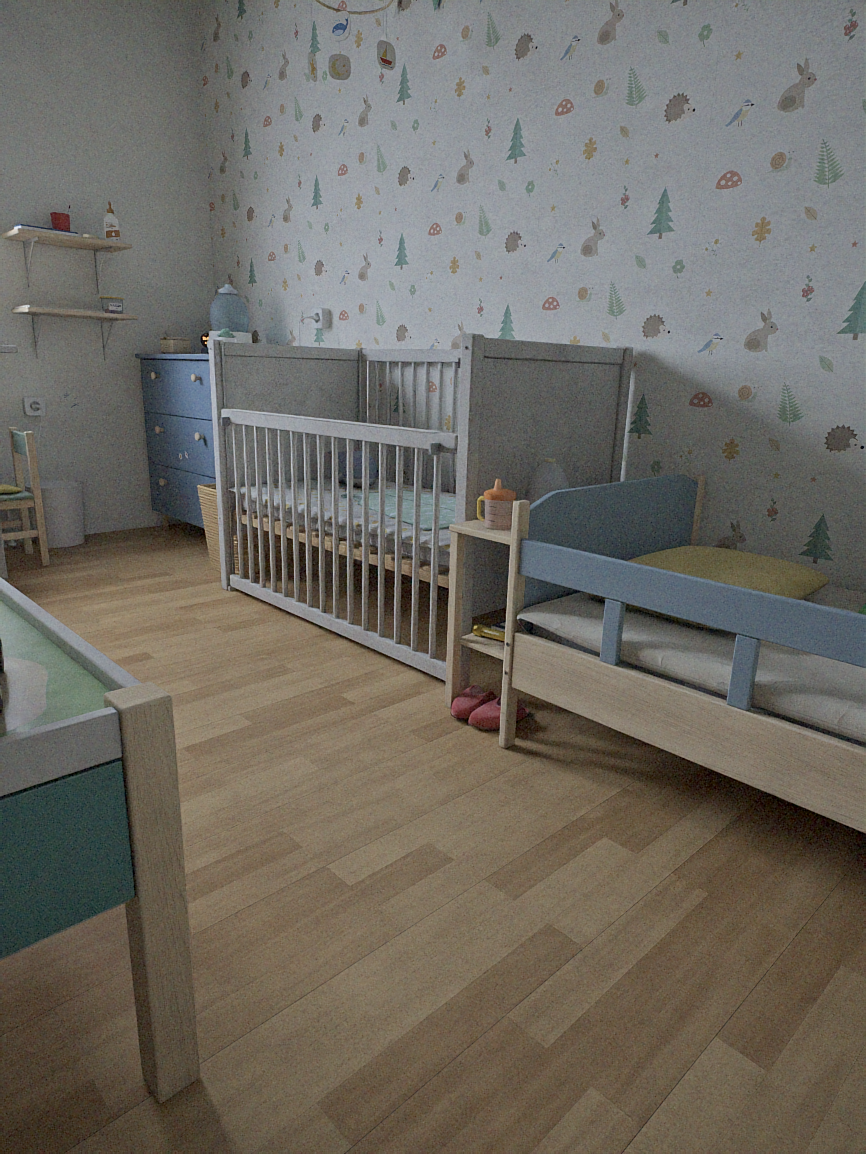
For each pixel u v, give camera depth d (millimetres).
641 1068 881
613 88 2008
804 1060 898
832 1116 831
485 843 1292
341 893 1158
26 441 2825
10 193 3031
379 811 1377
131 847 736
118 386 3488
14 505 2846
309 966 1016
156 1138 786
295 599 2388
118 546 3316
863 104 1605
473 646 1729
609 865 1244
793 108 1703
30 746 642
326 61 2815
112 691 724
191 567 3006
